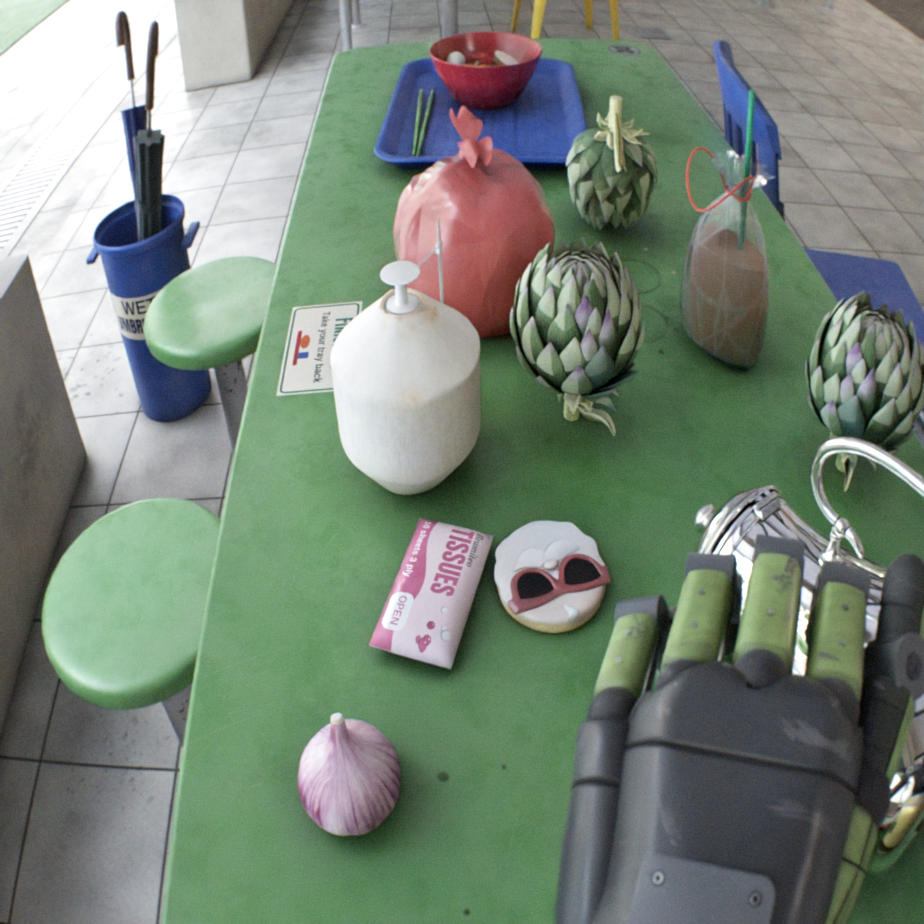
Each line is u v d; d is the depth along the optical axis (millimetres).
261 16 3900
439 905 414
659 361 736
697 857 167
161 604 958
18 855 1155
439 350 563
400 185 999
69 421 1743
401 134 1101
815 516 598
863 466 635
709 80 3592
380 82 1289
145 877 1154
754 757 172
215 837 440
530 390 710
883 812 179
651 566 573
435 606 529
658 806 176
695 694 185
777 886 158
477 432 616
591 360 587
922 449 647
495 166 730
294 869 428
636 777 184
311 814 429
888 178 2904
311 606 558
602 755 193
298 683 515
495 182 711
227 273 1488
